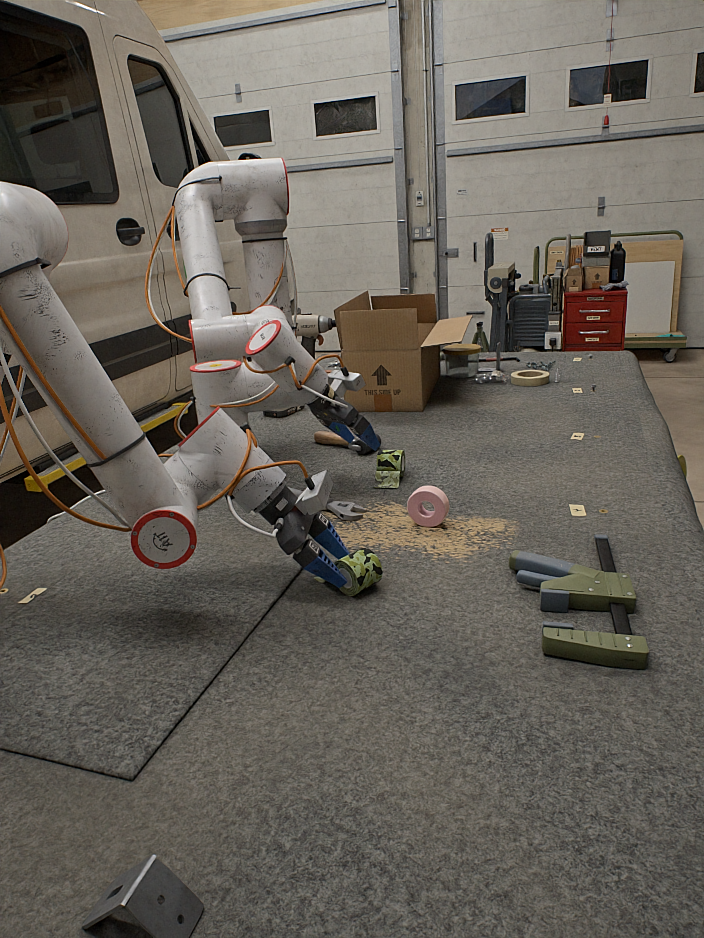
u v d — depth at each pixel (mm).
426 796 647
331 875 577
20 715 791
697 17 5168
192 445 936
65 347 766
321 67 6113
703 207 5583
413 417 1825
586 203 5837
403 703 771
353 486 1395
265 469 957
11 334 733
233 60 6328
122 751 725
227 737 741
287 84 6254
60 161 3557
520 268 6185
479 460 1484
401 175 6222
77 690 827
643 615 898
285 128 6397
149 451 841
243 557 1123
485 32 5629
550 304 3860
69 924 553
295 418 1898
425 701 772
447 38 5729
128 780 692
